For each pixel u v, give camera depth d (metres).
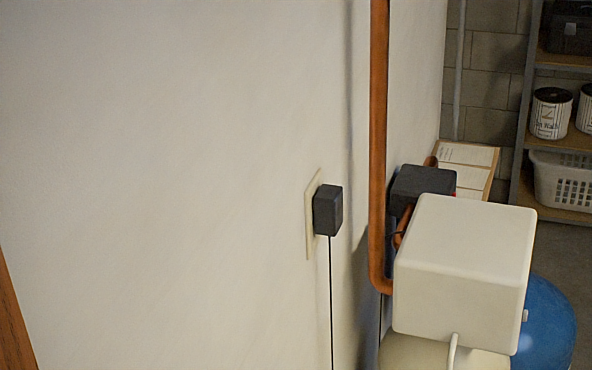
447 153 2.043
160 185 0.624
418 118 1.781
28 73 0.448
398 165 1.625
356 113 1.211
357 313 1.444
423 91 1.793
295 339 1.067
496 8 3.565
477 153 2.036
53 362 0.515
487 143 3.942
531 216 1.292
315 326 1.161
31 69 0.450
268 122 0.840
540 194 3.592
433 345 1.342
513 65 3.679
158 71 0.593
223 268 0.778
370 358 1.642
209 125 0.696
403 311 1.255
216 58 0.690
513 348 1.217
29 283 0.478
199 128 0.677
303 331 1.101
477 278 1.169
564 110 3.326
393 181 1.597
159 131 0.609
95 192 0.534
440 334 1.253
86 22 0.495
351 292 1.367
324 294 1.185
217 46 0.688
